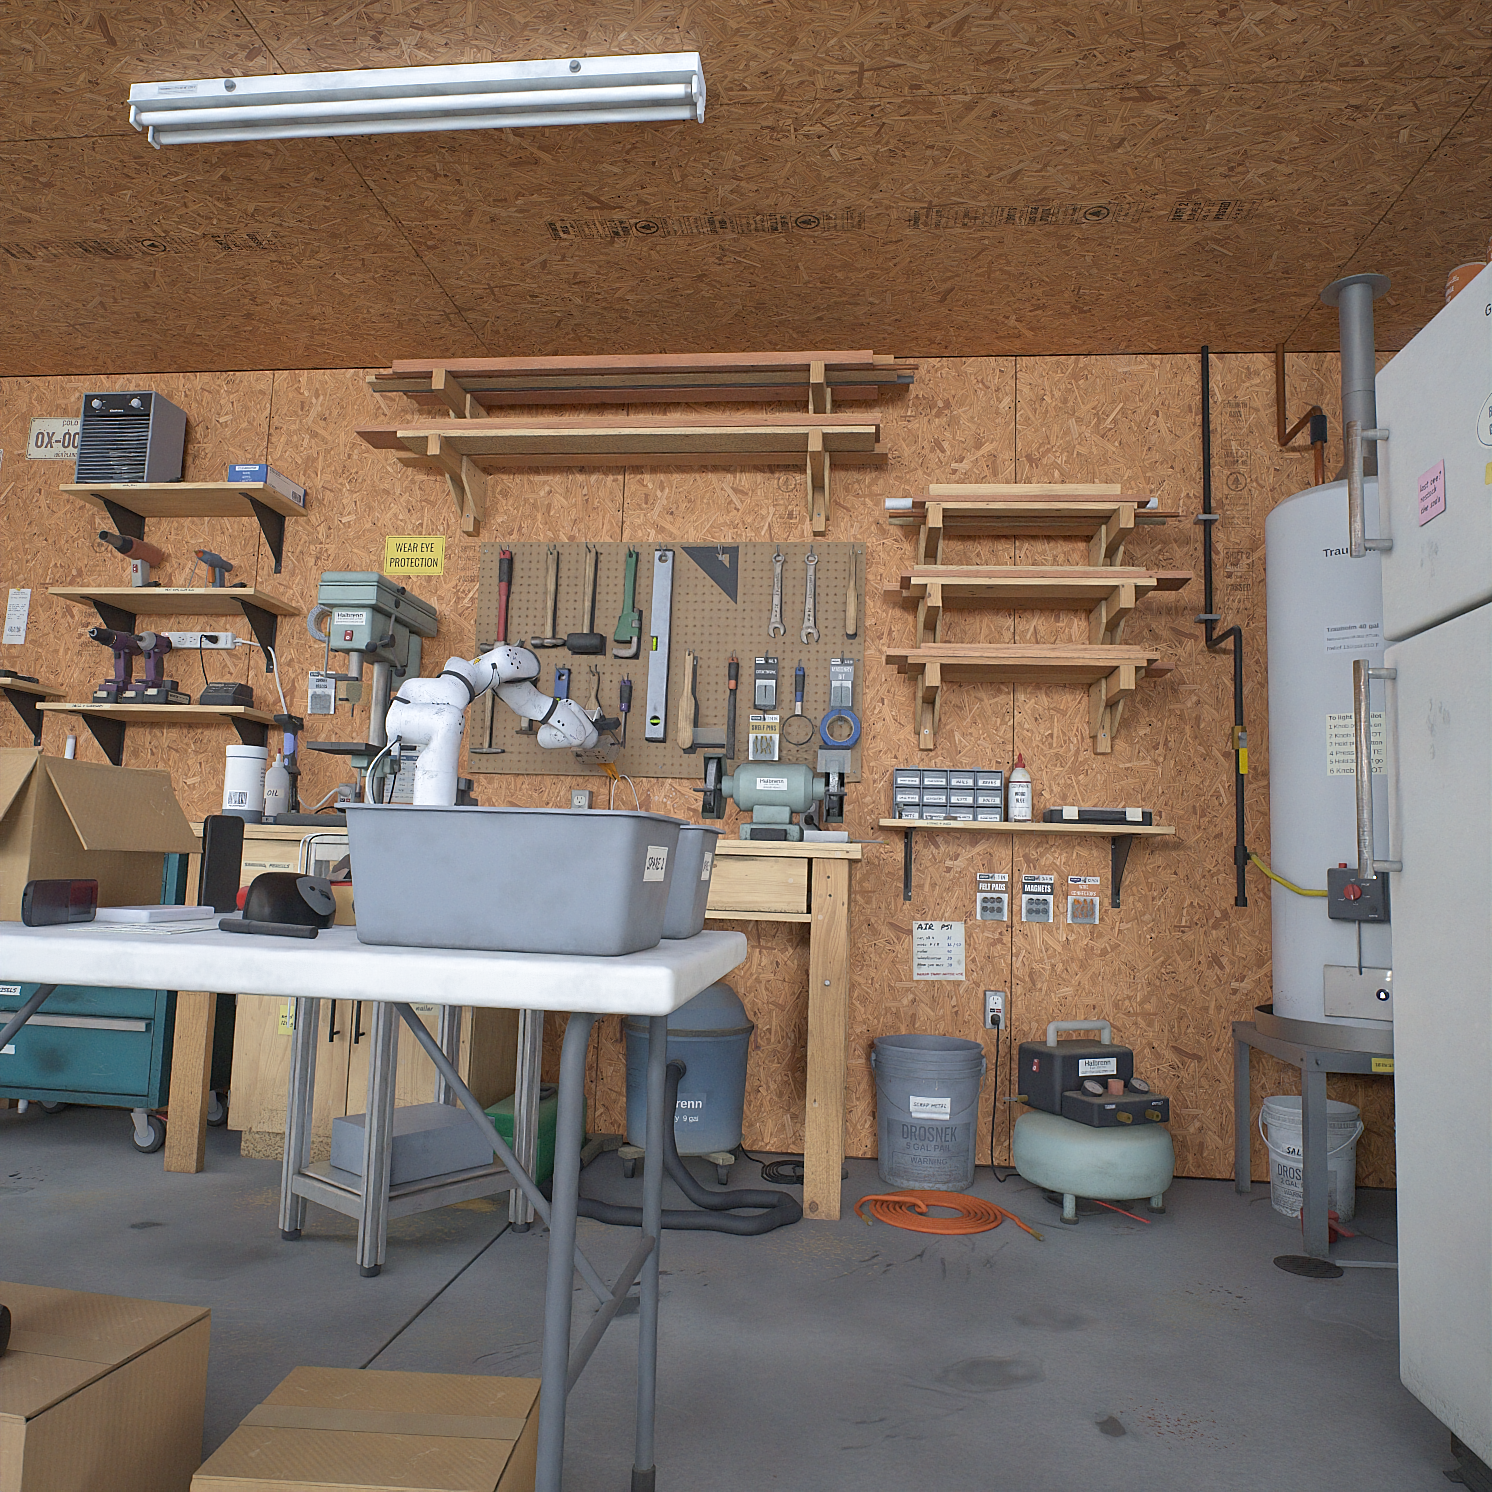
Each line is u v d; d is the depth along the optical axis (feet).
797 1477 4.965
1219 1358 6.357
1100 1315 6.945
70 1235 7.703
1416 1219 5.292
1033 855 10.714
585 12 6.895
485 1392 4.435
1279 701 9.356
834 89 7.512
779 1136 10.687
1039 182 8.444
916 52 7.142
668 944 4.165
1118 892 10.575
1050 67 7.230
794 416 10.332
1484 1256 4.699
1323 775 8.865
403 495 11.850
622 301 10.465
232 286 10.406
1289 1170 9.169
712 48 7.170
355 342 11.477
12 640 12.165
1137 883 10.578
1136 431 11.055
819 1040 8.857
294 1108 7.864
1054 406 11.175
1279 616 9.409
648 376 10.709
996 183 8.477
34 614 12.183
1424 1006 5.275
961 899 10.743
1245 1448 5.337
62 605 12.157
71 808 4.203
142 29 7.137
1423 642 5.366
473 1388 4.464
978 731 10.902
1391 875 5.646
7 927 3.808
